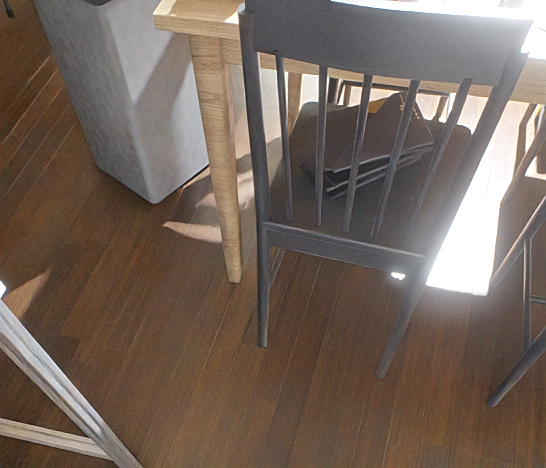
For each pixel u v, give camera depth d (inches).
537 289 57.08
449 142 42.51
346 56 24.79
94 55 50.13
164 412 52.82
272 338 56.13
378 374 52.67
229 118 40.83
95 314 58.93
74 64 54.03
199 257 61.89
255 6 24.62
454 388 52.21
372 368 53.77
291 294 58.65
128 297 59.77
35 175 70.06
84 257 62.91
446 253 60.06
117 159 63.28
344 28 23.73
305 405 52.29
